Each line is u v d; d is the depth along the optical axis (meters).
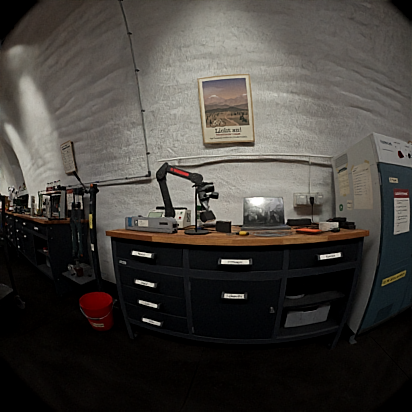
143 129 1.320
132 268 0.812
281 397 0.327
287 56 0.882
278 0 0.494
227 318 0.708
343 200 1.003
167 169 1.027
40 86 0.895
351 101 0.940
